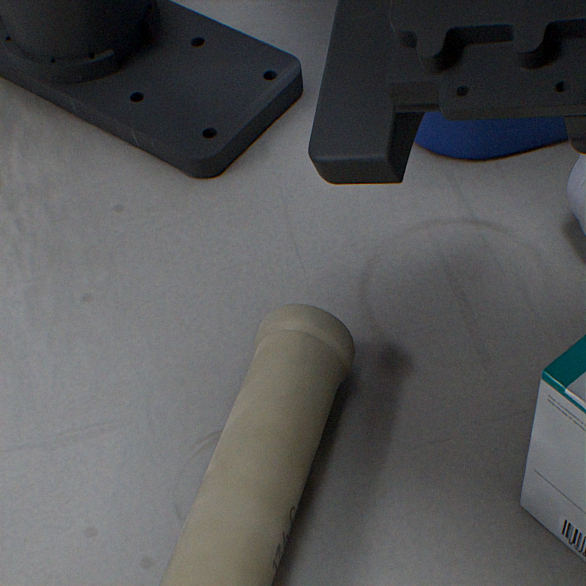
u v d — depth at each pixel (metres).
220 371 0.391
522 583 0.342
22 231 0.431
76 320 0.407
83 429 0.383
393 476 0.364
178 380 0.390
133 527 0.363
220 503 0.318
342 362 0.362
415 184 0.427
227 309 0.404
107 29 0.442
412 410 0.377
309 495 0.363
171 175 0.440
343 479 0.365
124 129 0.443
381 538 0.354
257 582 0.312
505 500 0.357
